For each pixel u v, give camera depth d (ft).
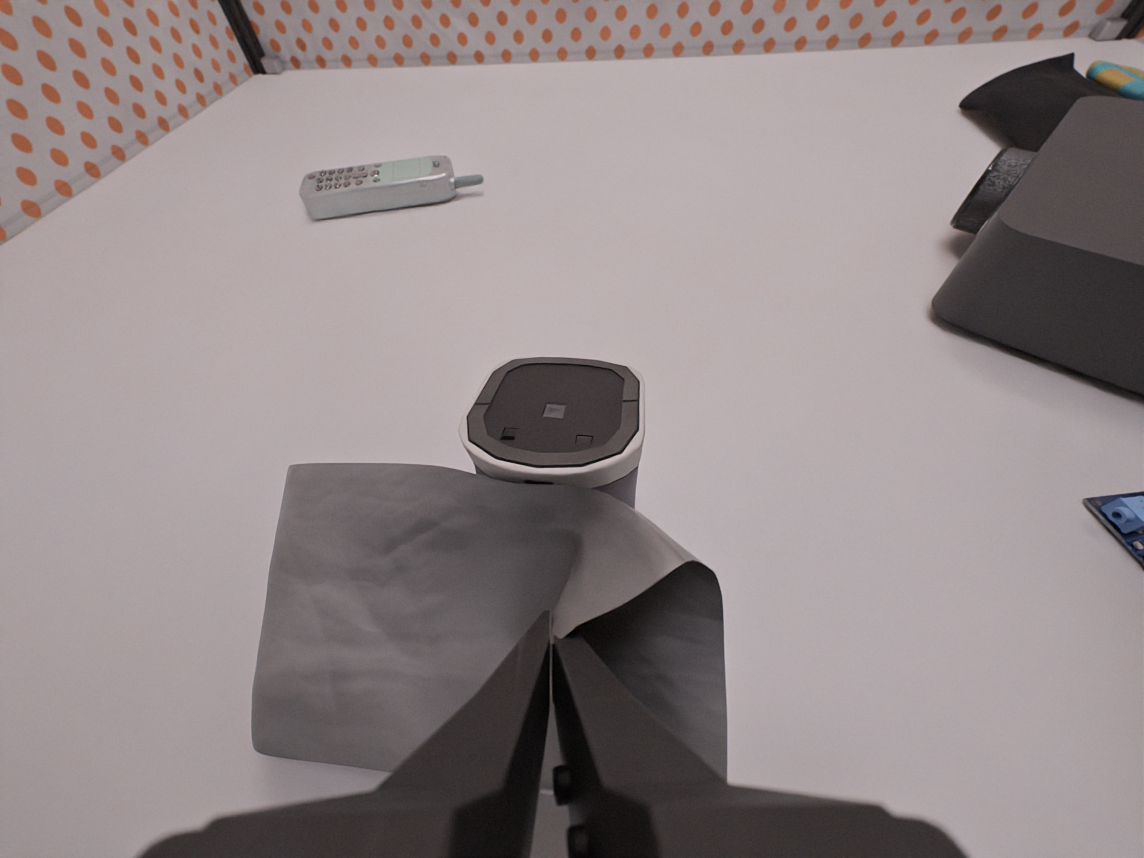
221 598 0.665
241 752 0.551
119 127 1.620
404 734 0.476
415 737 0.474
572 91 1.857
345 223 1.306
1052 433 0.761
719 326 0.962
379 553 0.535
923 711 0.540
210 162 1.608
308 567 0.553
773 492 0.721
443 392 0.889
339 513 0.560
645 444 0.789
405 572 0.526
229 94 2.044
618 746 0.217
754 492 0.723
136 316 1.088
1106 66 1.342
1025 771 0.504
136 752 0.557
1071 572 0.626
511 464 0.432
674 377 0.881
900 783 0.502
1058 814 0.482
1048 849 0.467
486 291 1.079
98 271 1.215
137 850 0.503
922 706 0.543
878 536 0.670
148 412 0.897
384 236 1.253
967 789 0.497
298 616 0.533
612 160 1.462
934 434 0.771
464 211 1.314
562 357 0.617
